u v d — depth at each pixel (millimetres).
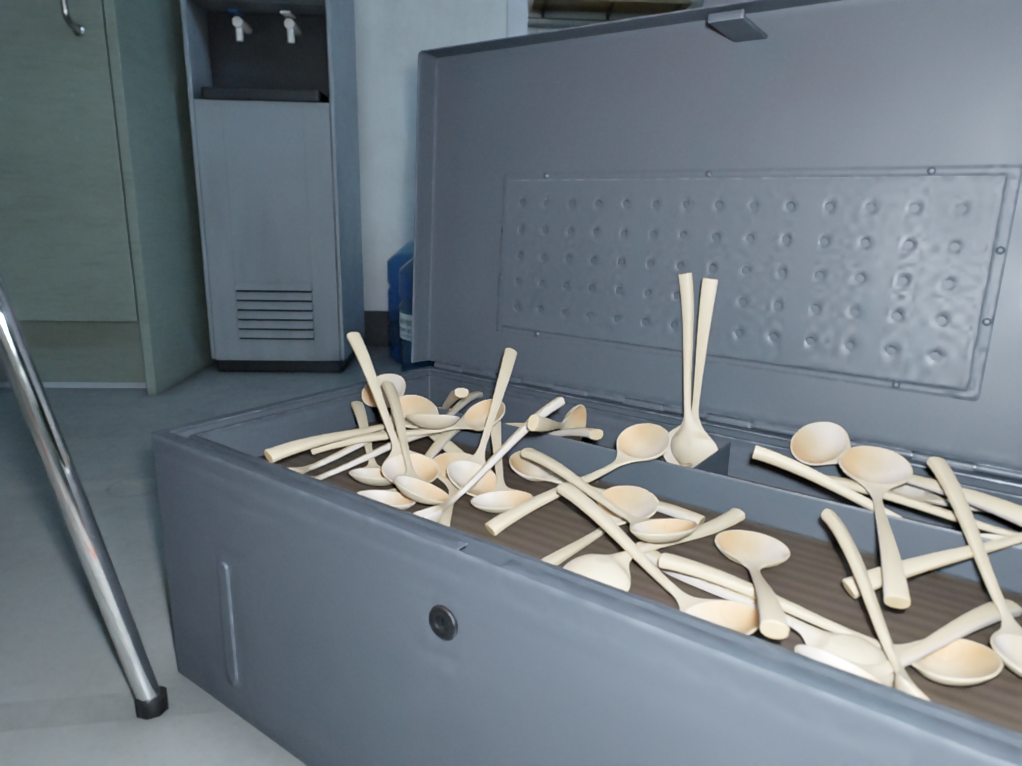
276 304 1617
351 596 429
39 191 1333
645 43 595
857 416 537
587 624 324
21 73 1281
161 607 690
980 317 480
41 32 1267
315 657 466
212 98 1500
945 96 477
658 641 303
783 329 554
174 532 552
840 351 531
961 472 494
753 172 557
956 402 498
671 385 624
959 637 347
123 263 1373
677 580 420
